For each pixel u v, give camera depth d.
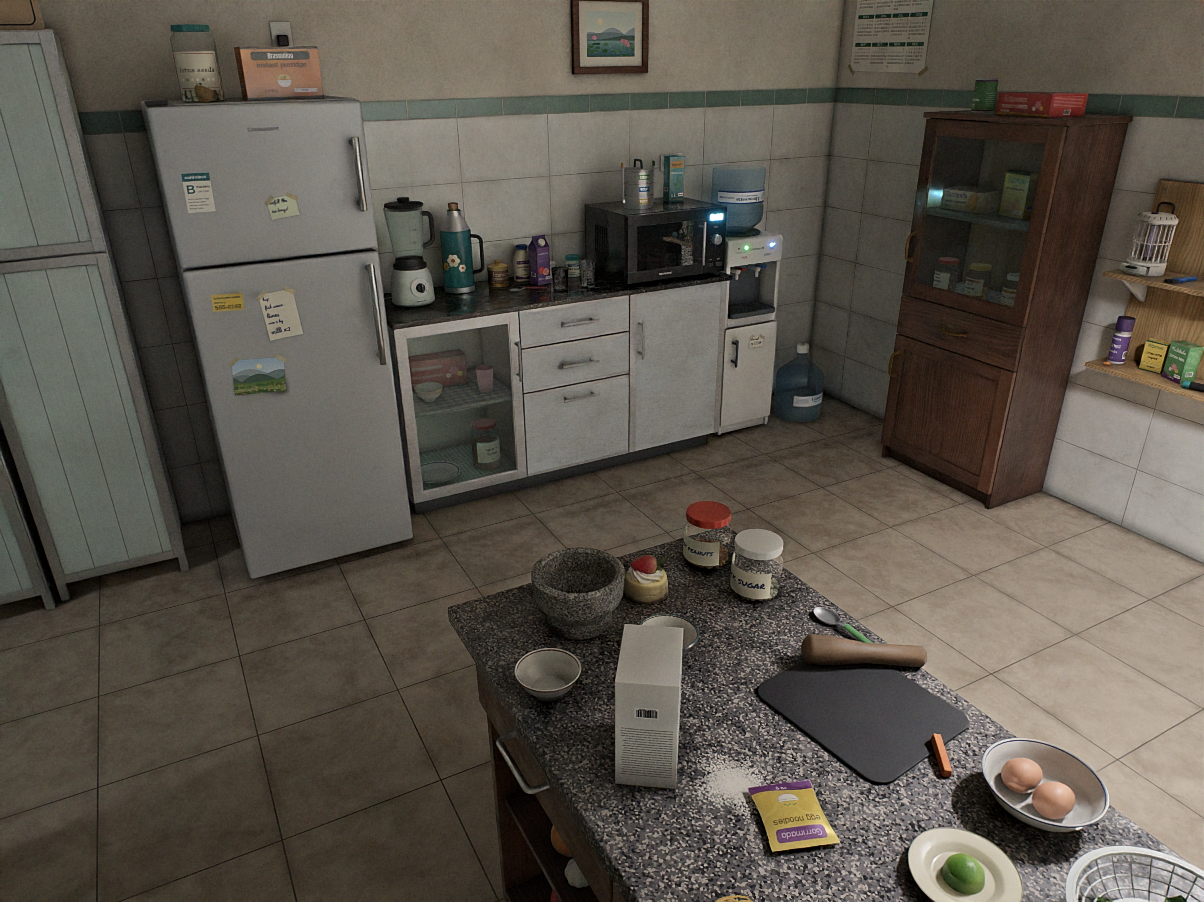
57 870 1.944
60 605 2.924
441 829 2.041
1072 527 3.316
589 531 3.343
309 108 2.509
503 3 3.277
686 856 1.001
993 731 1.180
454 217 3.335
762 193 3.799
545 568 1.421
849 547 3.205
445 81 3.285
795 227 4.357
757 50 3.873
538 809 1.621
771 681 1.278
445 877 1.919
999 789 1.074
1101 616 2.782
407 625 2.795
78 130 2.548
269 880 1.916
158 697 2.485
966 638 2.688
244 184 2.504
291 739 2.323
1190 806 2.065
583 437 3.652
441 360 3.510
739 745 1.164
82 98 2.767
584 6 3.413
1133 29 2.893
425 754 2.266
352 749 2.286
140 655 2.667
